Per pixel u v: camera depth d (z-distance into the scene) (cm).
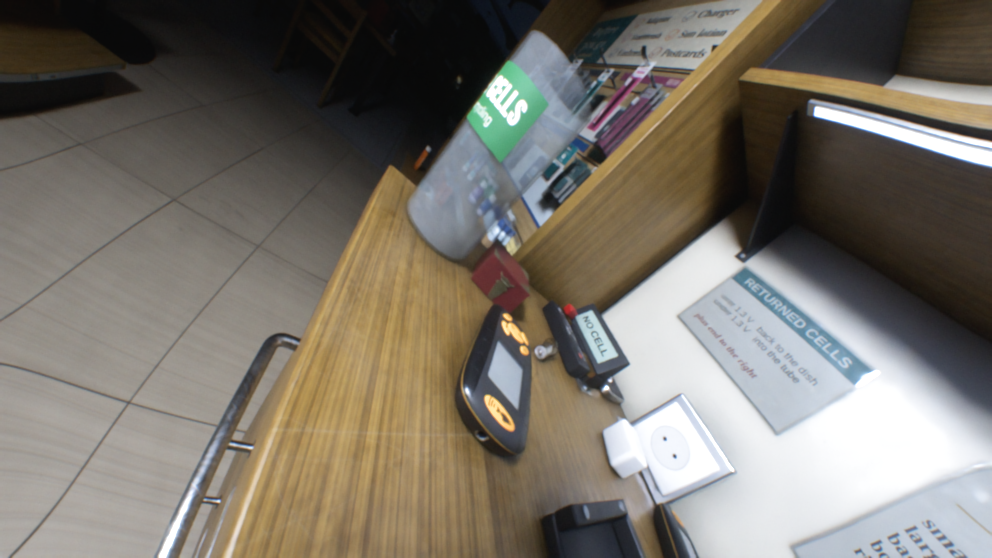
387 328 15.3
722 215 50.8
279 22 231.9
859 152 23.4
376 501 9.6
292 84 185.8
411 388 14.1
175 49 112.5
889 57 32.1
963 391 20.1
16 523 30.1
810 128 27.1
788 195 35.4
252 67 157.9
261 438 9.0
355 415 10.9
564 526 14.3
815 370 30.1
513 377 18.5
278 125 146.9
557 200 91.0
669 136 37.4
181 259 72.8
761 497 29.0
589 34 138.7
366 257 17.4
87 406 42.8
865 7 27.4
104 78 71.5
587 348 40.3
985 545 16.5
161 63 101.7
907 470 21.1
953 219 18.2
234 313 77.3
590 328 42.5
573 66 103.1
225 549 6.0
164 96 95.3
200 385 61.3
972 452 18.5
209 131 105.6
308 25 168.6
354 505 8.9
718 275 44.1
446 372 17.0
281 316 88.9
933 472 19.7
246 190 105.5
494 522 12.9
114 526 37.8
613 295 57.7
